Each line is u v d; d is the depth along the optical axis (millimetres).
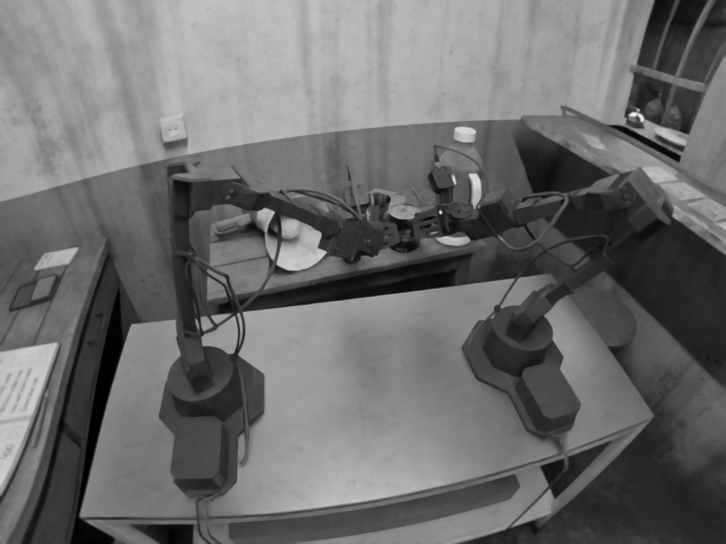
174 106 1016
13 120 852
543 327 724
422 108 1268
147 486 545
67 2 748
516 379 717
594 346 784
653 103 4852
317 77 1104
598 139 1116
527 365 702
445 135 1356
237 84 1042
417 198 1356
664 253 1121
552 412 605
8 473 505
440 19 1087
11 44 759
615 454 725
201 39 927
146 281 1330
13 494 489
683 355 1088
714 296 949
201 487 539
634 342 1314
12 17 733
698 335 1021
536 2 1115
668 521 1048
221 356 673
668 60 4634
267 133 1164
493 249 1791
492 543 1076
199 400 598
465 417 667
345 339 817
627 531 1041
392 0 1013
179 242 482
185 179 424
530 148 1501
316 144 1236
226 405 640
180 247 487
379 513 903
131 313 1297
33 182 971
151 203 1168
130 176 1090
